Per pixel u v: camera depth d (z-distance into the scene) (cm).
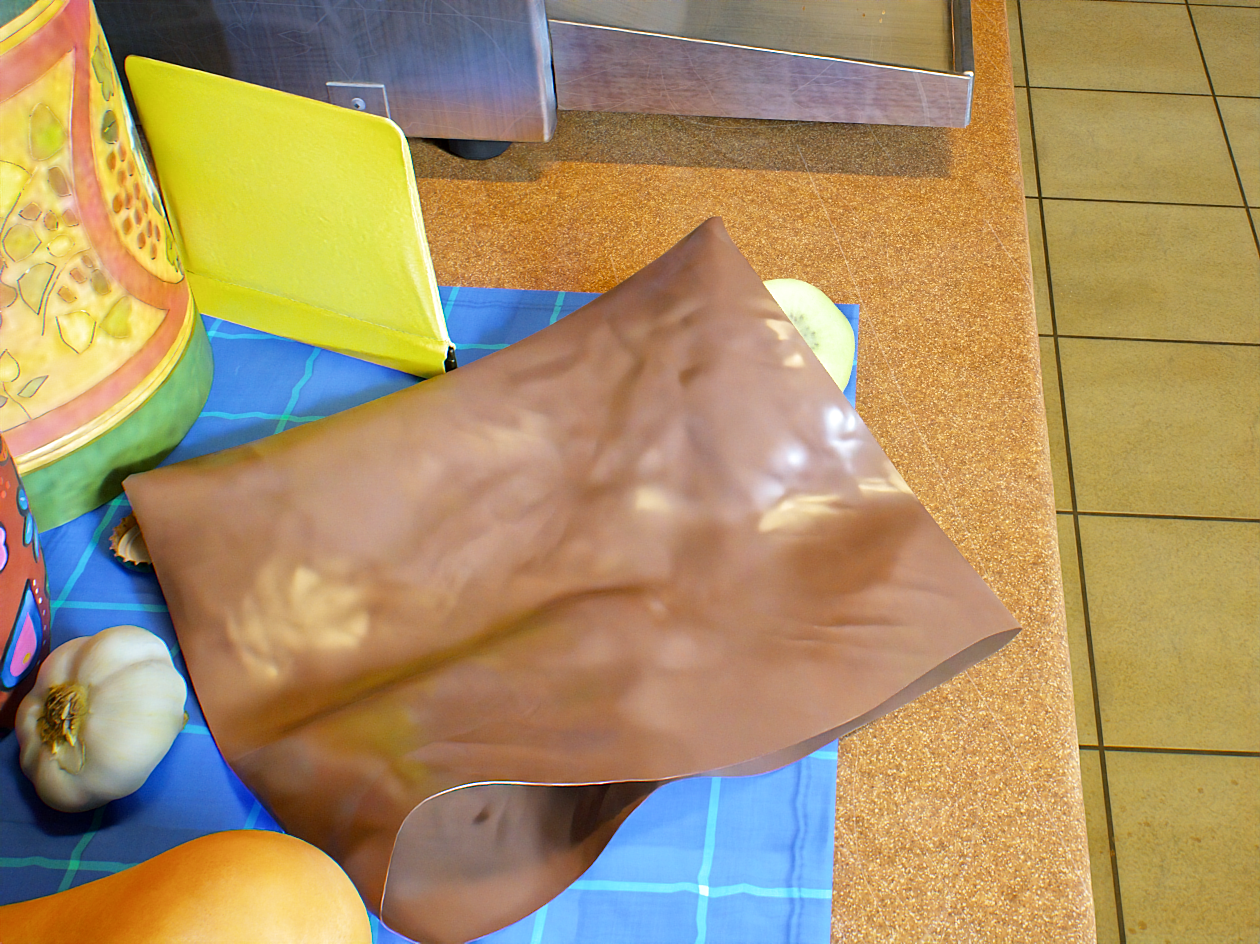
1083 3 261.6
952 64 69.0
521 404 53.5
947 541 49.6
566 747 41.0
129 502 50.6
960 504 52.3
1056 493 170.1
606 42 63.3
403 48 61.7
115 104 47.7
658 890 40.6
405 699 42.3
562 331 55.5
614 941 39.4
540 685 43.8
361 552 47.9
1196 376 186.7
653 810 42.5
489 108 63.5
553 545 49.5
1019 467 53.8
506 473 51.7
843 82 64.3
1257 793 141.1
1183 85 241.4
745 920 40.1
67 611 47.0
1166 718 147.2
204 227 54.7
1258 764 143.6
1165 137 229.1
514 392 53.8
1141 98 237.7
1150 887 133.3
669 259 55.3
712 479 51.0
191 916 32.7
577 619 46.1
